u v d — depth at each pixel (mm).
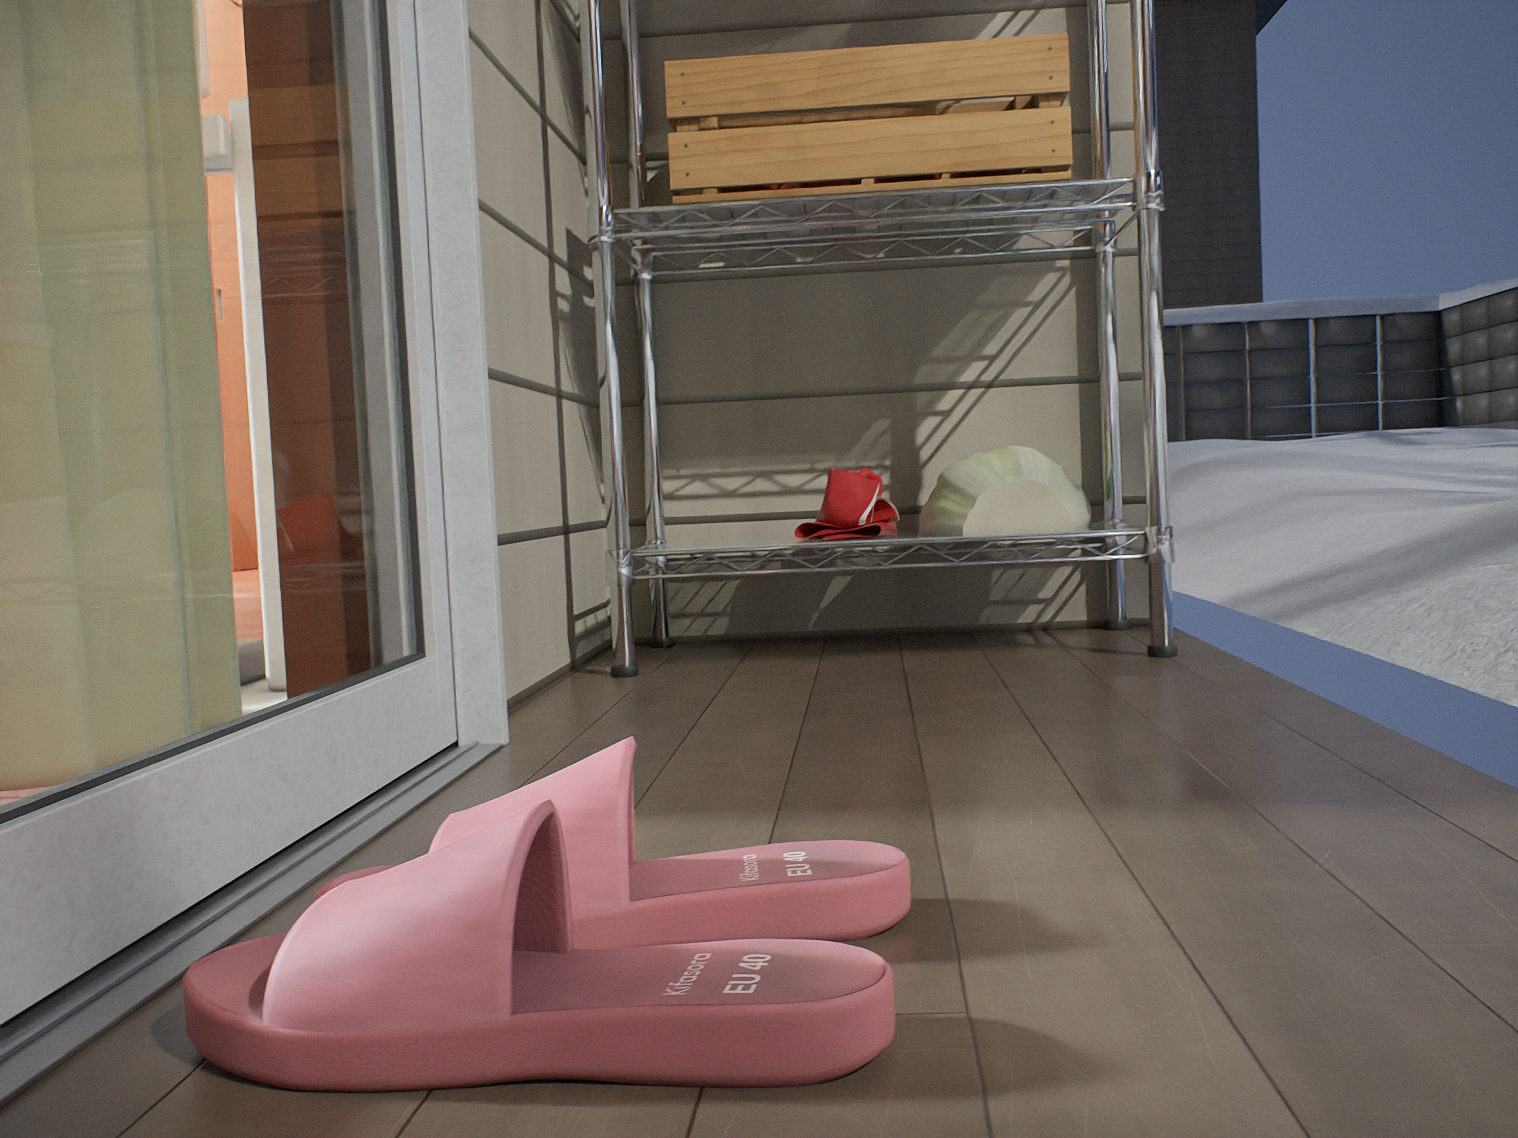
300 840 866
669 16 1865
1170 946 609
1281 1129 437
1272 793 883
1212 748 1033
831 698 1362
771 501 1892
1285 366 9815
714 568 1903
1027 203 1542
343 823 907
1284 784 906
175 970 630
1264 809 843
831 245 1867
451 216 1159
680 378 1892
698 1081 485
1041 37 1539
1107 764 994
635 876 670
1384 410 9830
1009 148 1548
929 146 1555
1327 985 555
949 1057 503
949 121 1552
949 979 581
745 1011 482
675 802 937
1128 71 1826
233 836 764
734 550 1586
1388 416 9785
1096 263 1815
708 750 1119
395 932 501
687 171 1576
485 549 1173
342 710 927
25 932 577
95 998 597
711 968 527
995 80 1545
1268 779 923
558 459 1652
